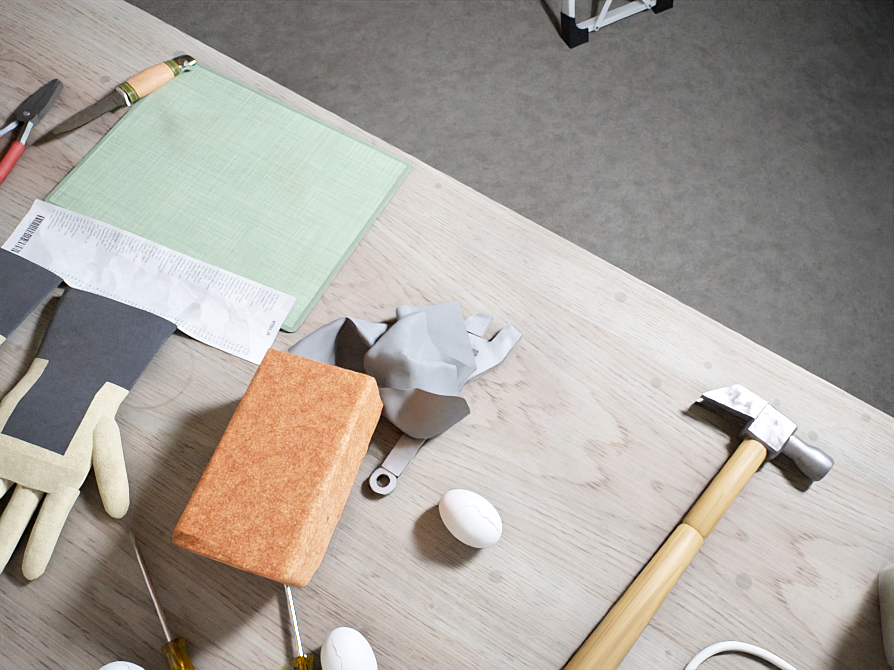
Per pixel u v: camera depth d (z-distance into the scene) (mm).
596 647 625
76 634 626
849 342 1813
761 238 1922
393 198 824
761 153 2036
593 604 661
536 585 665
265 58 2067
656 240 1899
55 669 614
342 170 831
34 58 874
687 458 722
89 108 826
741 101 2109
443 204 825
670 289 1843
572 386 745
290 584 580
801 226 1945
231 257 778
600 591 666
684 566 661
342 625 641
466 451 711
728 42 2200
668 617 660
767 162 2025
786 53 2197
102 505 670
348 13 2155
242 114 855
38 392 684
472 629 646
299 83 2038
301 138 846
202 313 752
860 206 1983
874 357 1800
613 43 2170
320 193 817
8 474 652
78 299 725
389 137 1982
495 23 2174
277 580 597
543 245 811
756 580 678
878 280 1891
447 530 680
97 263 769
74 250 773
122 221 788
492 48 2134
